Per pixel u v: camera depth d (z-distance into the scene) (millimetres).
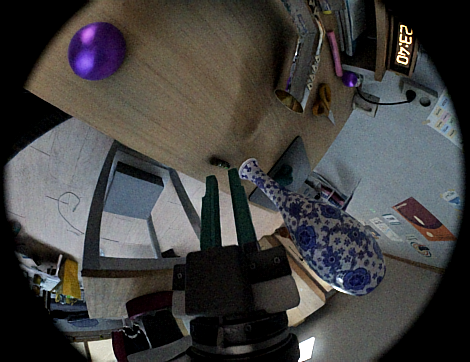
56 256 560
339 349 644
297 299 54
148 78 92
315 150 367
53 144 363
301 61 117
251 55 126
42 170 355
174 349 174
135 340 882
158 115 117
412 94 174
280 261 72
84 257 142
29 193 312
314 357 772
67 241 615
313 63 117
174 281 77
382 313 626
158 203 1027
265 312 53
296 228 141
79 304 705
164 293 293
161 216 1116
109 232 862
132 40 63
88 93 66
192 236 1549
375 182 750
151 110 111
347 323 978
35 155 296
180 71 103
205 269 61
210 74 120
